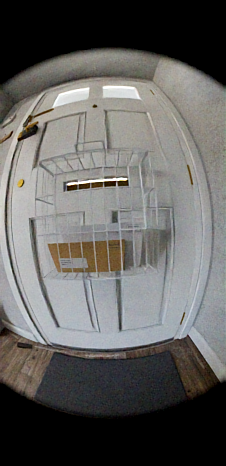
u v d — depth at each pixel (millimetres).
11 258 410
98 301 432
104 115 369
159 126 377
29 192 393
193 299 440
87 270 338
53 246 298
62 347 459
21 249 410
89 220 407
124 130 386
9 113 309
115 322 443
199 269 430
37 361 272
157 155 404
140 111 369
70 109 357
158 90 322
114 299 432
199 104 181
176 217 412
